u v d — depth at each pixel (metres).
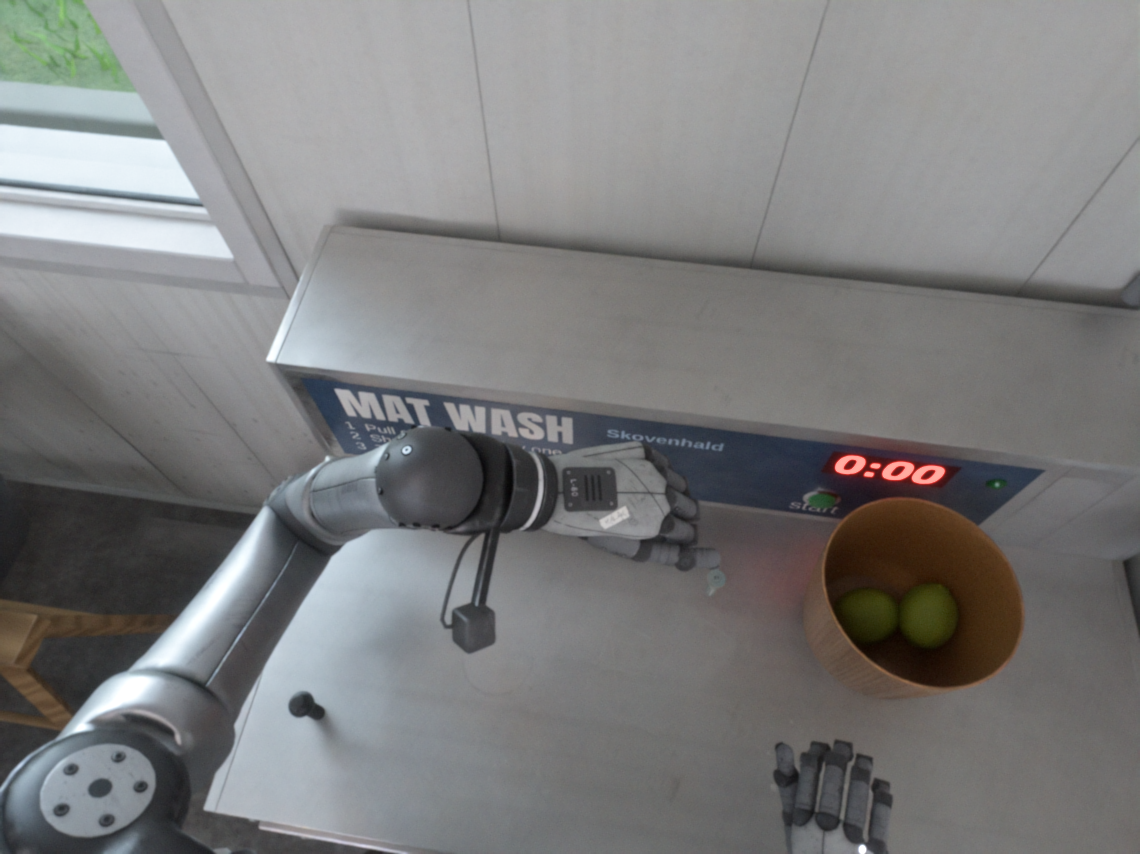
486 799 0.786
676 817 0.776
